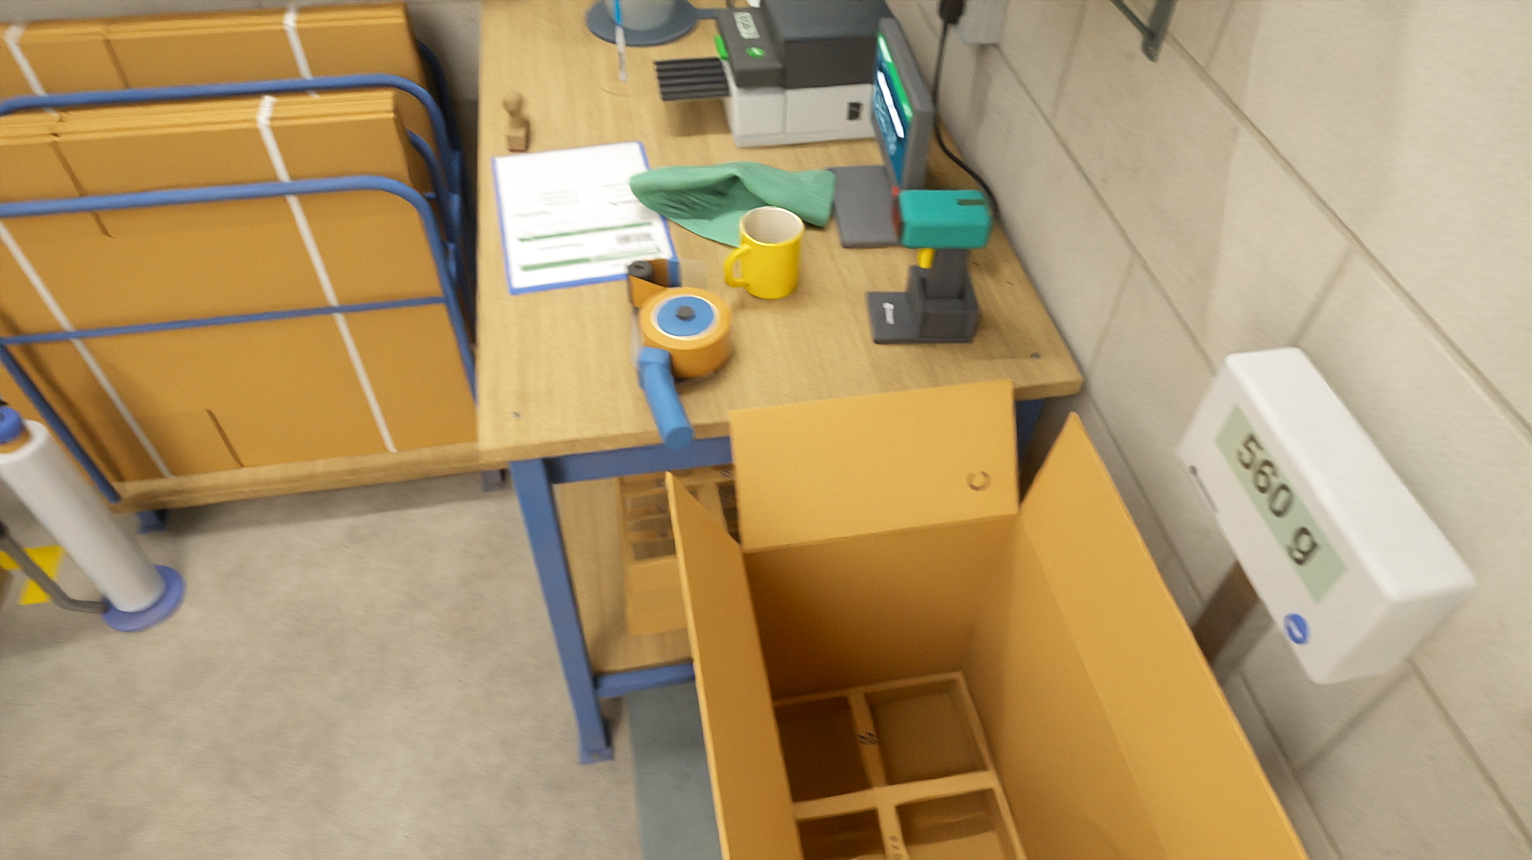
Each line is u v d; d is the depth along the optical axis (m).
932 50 1.648
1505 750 0.690
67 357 1.755
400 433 2.044
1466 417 0.689
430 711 1.831
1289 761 0.930
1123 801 0.924
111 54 1.687
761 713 0.891
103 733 1.785
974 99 1.495
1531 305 0.631
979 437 1.066
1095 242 1.179
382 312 1.806
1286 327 0.863
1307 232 0.823
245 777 1.740
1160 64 1.004
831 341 1.235
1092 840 1.002
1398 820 0.799
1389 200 0.734
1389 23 0.715
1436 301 0.703
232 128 1.498
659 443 1.202
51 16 1.772
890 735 1.363
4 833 1.666
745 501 1.037
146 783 1.728
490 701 1.847
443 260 1.684
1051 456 1.018
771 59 1.430
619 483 1.630
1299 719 0.908
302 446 2.021
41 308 1.671
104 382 1.809
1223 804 0.779
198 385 1.855
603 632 1.701
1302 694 0.900
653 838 1.340
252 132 1.509
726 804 0.736
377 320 1.817
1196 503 1.033
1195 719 0.809
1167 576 1.107
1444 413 0.707
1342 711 0.850
